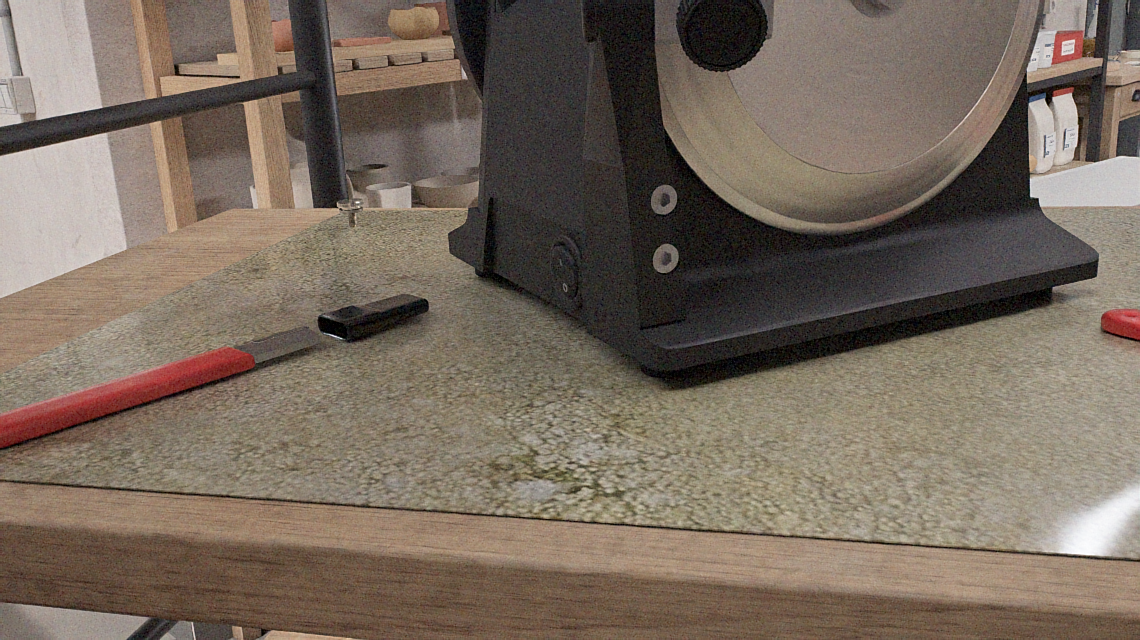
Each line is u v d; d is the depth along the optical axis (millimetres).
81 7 1929
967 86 415
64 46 2020
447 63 2018
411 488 310
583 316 421
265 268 574
